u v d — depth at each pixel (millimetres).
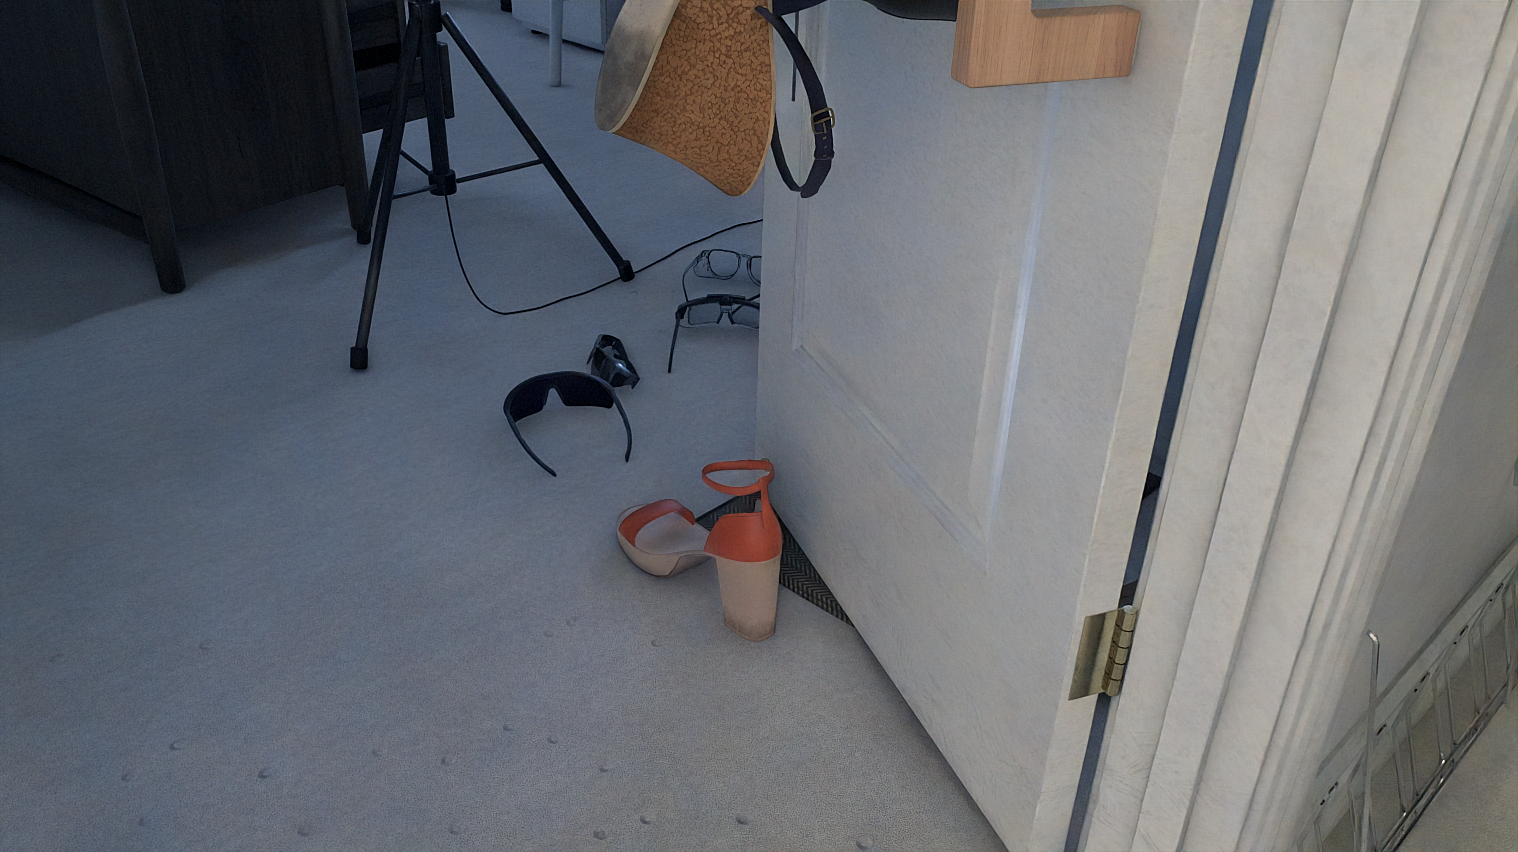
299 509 1408
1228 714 833
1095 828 960
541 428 1582
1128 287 739
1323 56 649
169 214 1849
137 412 1587
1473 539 1085
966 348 939
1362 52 624
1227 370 748
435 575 1309
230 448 1518
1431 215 637
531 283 1978
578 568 1327
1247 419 736
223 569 1308
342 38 1982
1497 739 1144
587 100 2907
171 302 1876
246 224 2161
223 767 1067
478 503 1430
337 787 1051
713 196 2359
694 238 2168
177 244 1880
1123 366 755
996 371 908
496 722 1123
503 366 1727
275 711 1128
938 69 915
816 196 1172
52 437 1528
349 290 1933
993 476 941
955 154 910
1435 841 1037
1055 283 810
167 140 1828
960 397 960
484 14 3672
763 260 1322
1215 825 874
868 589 1188
